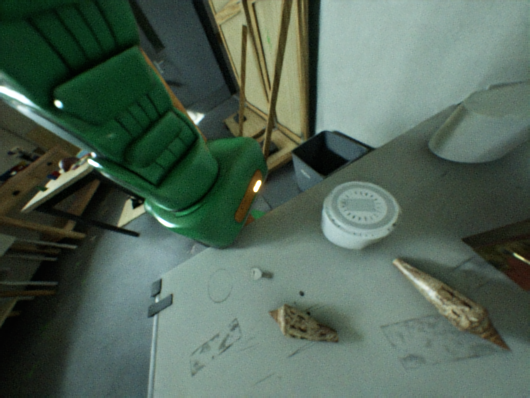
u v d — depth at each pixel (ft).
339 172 1.136
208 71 8.896
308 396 0.601
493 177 0.770
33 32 0.280
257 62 3.726
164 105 0.624
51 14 0.291
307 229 0.983
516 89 0.707
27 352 4.177
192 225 0.814
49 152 7.199
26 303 5.573
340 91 2.277
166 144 0.678
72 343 3.773
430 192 0.838
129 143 0.551
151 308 1.079
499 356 0.499
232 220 0.972
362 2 1.498
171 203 0.802
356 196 0.689
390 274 0.711
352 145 2.431
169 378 0.810
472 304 0.512
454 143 0.817
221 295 0.953
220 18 4.390
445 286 0.570
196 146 0.806
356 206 0.665
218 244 0.976
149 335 3.147
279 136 4.625
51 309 4.832
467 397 0.480
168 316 1.007
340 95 2.315
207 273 1.078
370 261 0.767
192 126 0.807
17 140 7.893
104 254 5.449
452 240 0.696
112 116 0.458
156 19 6.833
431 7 1.146
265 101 4.623
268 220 1.135
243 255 1.051
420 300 0.631
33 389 3.461
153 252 4.528
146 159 0.609
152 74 0.536
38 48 0.293
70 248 6.724
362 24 1.592
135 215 4.828
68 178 3.203
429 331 0.579
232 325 0.838
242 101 4.269
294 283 0.839
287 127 4.295
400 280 0.687
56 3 0.282
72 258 6.157
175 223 0.862
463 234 0.694
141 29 6.864
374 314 0.658
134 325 3.407
